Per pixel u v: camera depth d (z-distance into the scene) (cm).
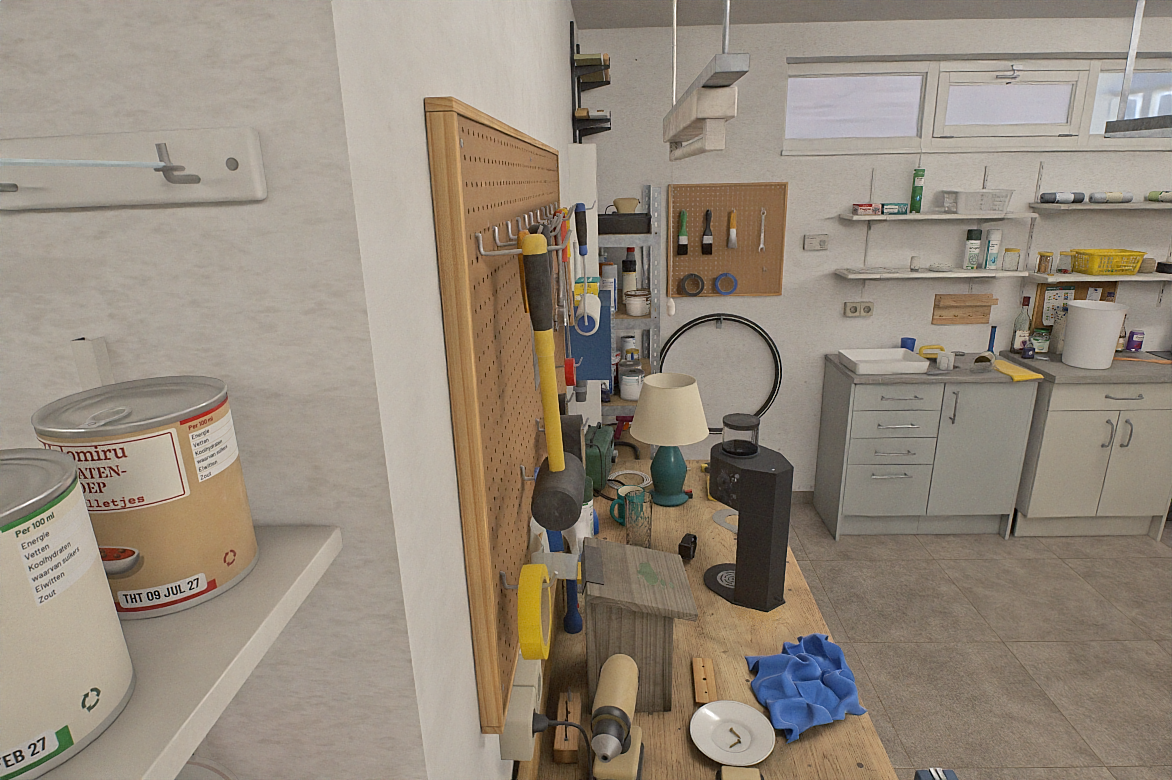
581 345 201.9
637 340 360.9
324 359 45.4
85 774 27.4
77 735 28.4
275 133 41.0
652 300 271.2
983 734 222.1
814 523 363.1
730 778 101.0
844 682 120.9
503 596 82.1
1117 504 327.7
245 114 40.7
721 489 147.4
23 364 46.5
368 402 46.2
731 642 138.5
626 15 290.3
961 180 328.3
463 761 69.5
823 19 304.7
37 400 47.3
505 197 86.9
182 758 29.8
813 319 353.0
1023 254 337.6
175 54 39.8
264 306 44.4
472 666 74.5
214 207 42.6
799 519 367.8
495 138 79.9
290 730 55.5
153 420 35.3
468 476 68.0
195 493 37.7
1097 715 227.5
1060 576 307.7
